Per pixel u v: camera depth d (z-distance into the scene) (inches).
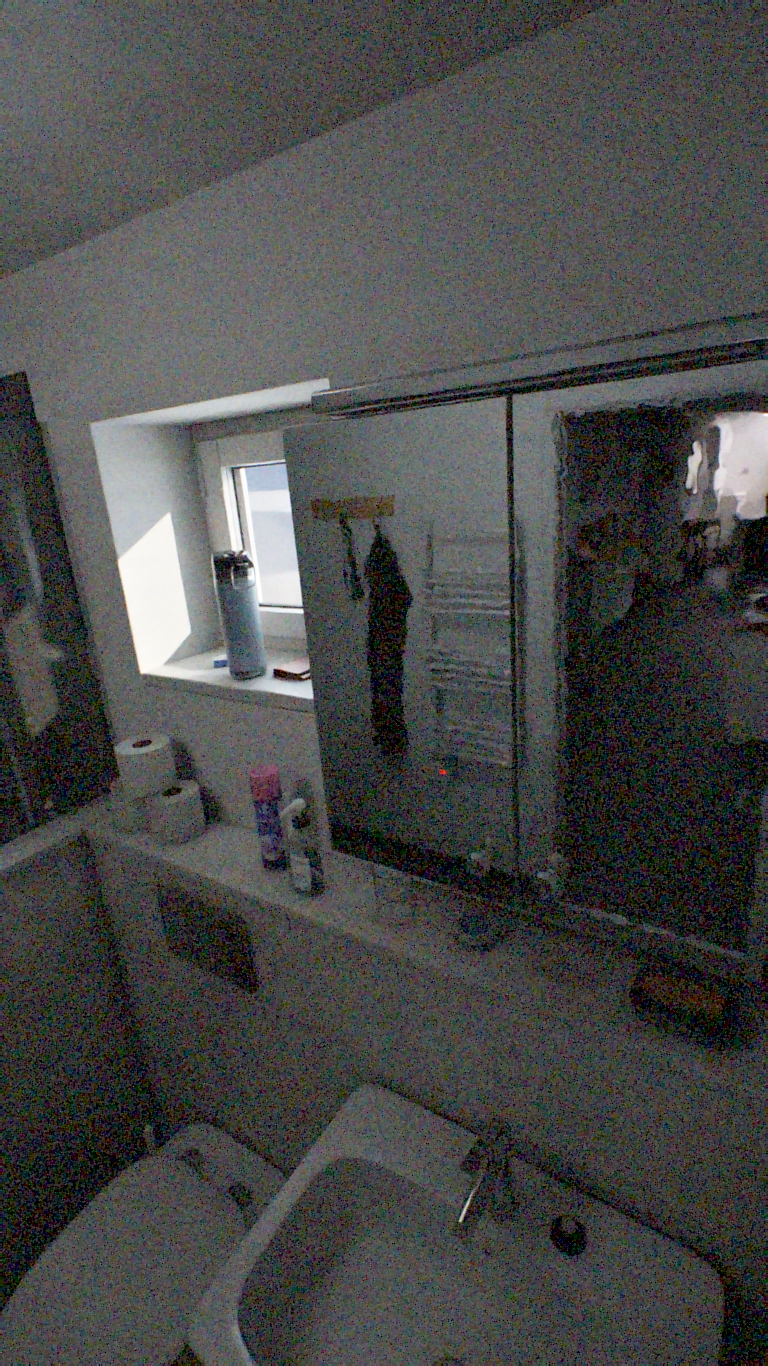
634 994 34.24
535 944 39.17
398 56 28.01
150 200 39.83
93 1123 62.23
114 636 57.85
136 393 47.12
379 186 33.02
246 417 54.92
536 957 38.14
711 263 26.56
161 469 56.86
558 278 29.80
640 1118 33.60
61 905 56.96
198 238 40.07
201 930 50.68
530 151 28.90
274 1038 51.07
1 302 52.47
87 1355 44.12
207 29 25.36
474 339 32.71
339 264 35.48
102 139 32.56
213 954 50.78
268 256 37.76
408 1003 40.96
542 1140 38.05
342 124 33.06
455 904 43.34
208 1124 61.47
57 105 29.43
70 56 26.25
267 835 47.75
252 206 37.35
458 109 29.98
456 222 31.51
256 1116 56.61
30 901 54.56
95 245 44.96
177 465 58.20
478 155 30.10
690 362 22.69
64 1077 59.08
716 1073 30.21
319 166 34.44
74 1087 60.06
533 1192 37.40
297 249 36.60
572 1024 33.81
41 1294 47.75
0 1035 53.68
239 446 55.18
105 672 60.40
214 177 37.56
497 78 28.75
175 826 52.89
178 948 53.83
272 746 50.57
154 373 45.54
